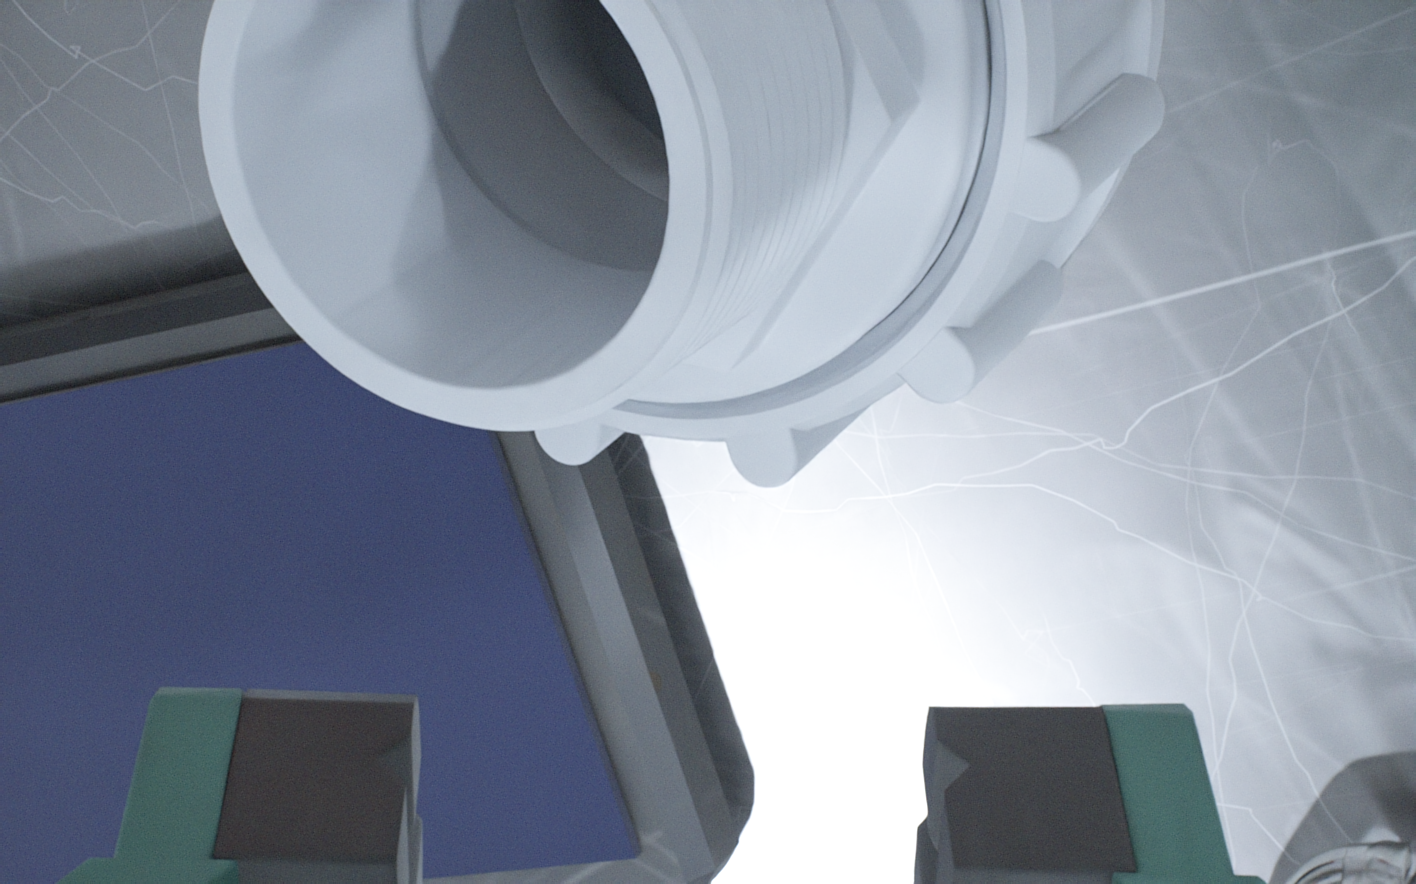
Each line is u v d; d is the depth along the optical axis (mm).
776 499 348
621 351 242
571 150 294
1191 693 334
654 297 239
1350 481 317
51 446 373
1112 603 334
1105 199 280
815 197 252
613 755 356
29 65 371
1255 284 314
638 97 312
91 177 373
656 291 239
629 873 361
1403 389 311
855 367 271
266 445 359
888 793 356
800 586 351
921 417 336
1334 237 309
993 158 260
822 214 255
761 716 360
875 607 348
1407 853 319
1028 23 253
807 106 244
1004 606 340
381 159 268
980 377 268
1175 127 312
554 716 355
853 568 347
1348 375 313
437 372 252
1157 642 334
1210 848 164
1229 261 314
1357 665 325
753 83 238
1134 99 269
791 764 360
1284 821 335
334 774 168
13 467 377
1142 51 273
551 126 294
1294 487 320
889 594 346
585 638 351
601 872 363
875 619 348
